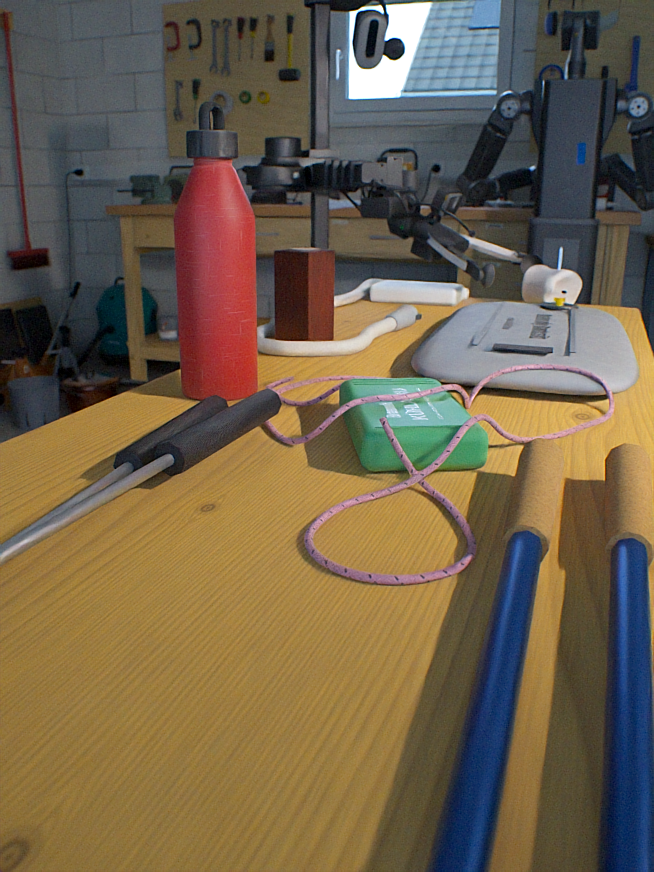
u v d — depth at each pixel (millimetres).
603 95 2227
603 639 318
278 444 563
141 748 252
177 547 398
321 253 902
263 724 265
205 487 480
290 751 252
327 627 326
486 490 479
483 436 502
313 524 417
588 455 546
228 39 3662
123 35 3933
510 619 295
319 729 263
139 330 3712
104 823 220
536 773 242
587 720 267
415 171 1345
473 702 252
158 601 345
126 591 353
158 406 659
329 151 1680
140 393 701
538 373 690
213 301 643
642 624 294
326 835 218
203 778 239
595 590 358
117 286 4077
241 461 527
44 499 458
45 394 3022
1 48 3692
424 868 207
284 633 321
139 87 3991
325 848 213
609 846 194
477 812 204
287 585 361
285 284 914
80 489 474
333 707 275
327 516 431
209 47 3755
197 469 511
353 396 583
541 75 3218
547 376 685
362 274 3869
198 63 3800
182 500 459
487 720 239
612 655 280
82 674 291
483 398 696
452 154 3538
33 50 3904
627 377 696
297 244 3256
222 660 302
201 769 243
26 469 507
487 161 2604
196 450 474
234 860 209
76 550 393
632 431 603
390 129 3603
